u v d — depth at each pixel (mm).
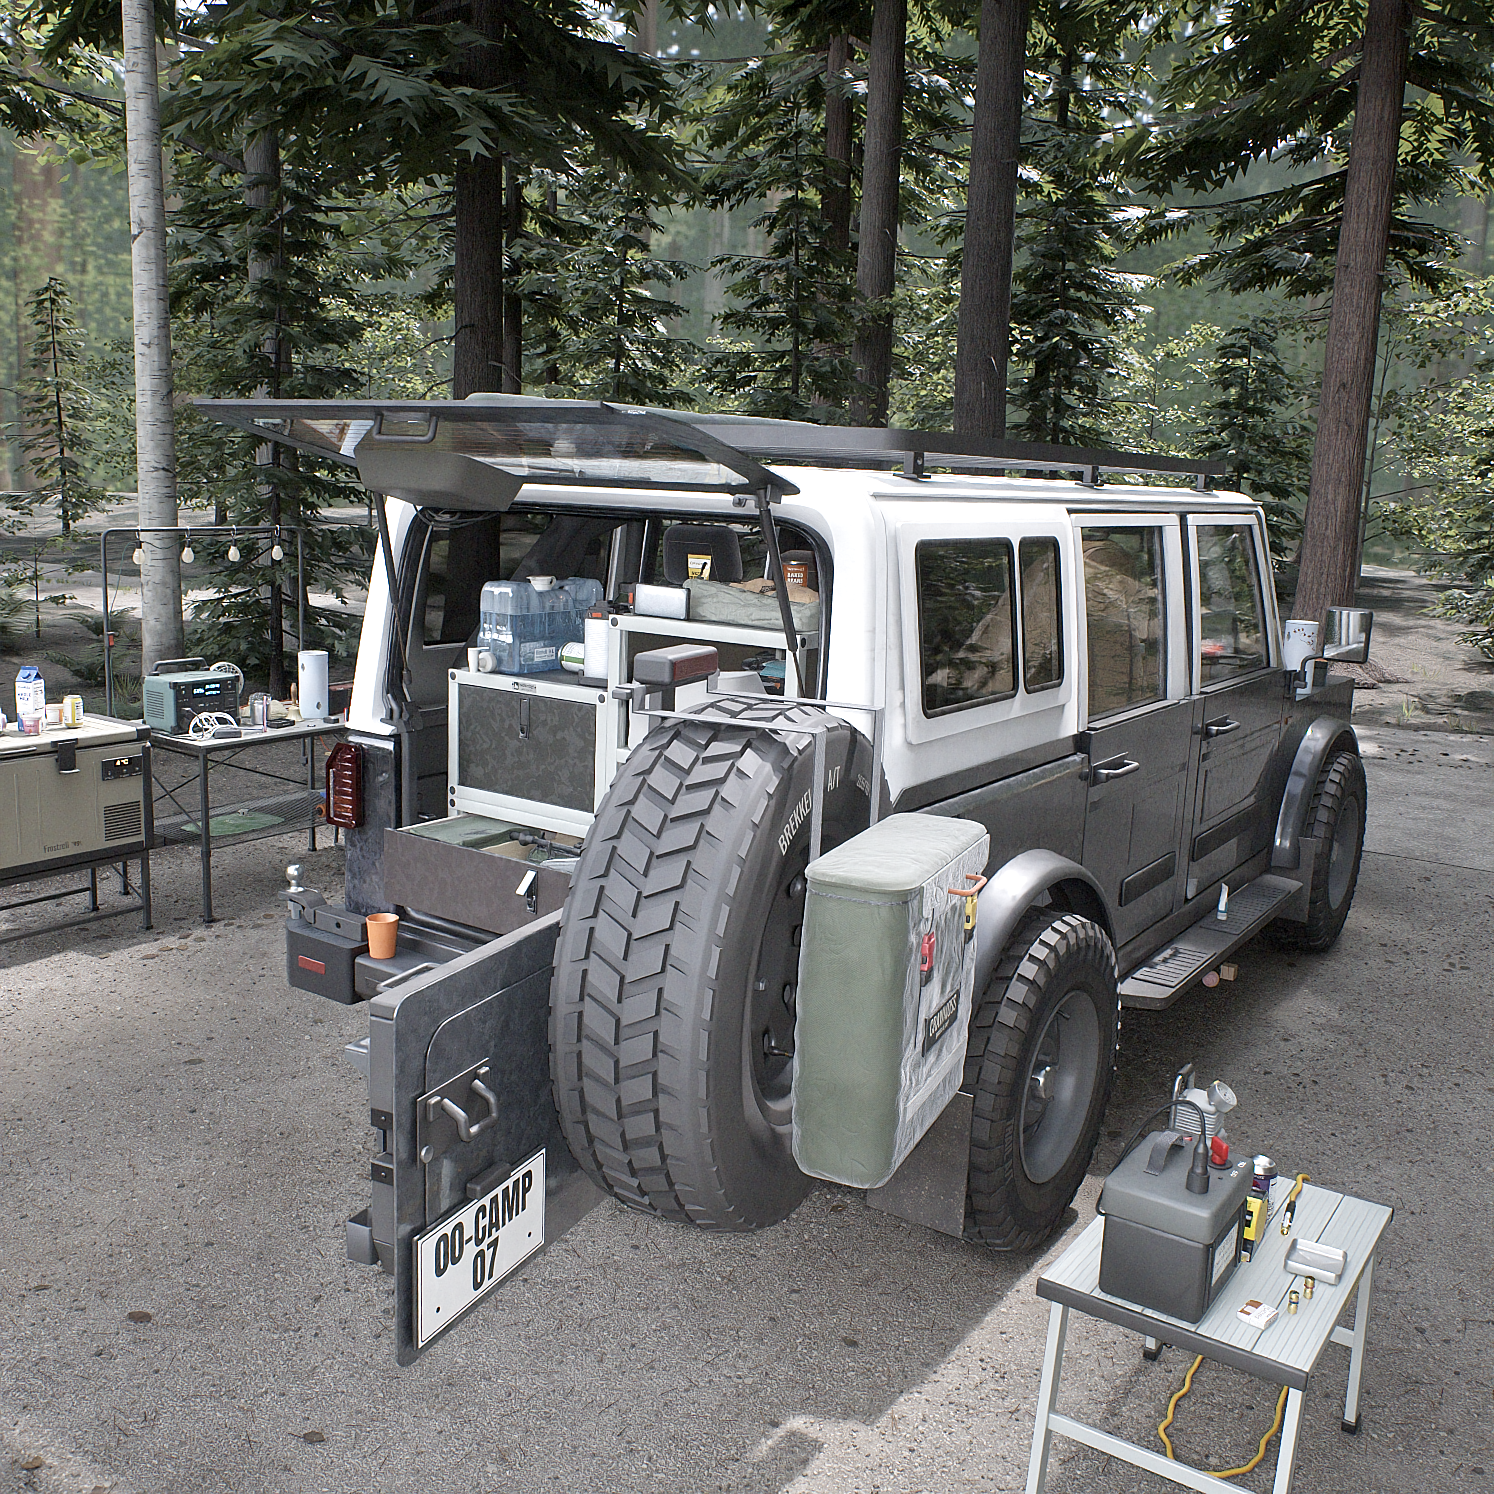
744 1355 3047
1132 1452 2467
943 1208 3111
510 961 1992
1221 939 4612
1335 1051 4856
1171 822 4386
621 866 1962
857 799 2296
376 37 9232
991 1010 3220
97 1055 4420
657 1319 3165
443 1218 1891
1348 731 5940
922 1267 3419
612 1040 1918
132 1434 2710
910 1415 2871
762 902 1974
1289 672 5340
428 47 9469
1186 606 4506
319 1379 2906
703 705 2202
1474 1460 2791
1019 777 3426
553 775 3455
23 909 5785
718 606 3232
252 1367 2934
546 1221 2164
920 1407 2897
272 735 5812
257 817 6150
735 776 1995
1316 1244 2601
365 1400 2847
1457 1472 2754
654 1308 3206
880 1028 1970
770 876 1990
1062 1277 2502
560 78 10950
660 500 3122
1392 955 5909
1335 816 5618
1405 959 5863
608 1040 1920
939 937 2113
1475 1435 2867
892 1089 1995
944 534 3074
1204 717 4524
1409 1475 2742
